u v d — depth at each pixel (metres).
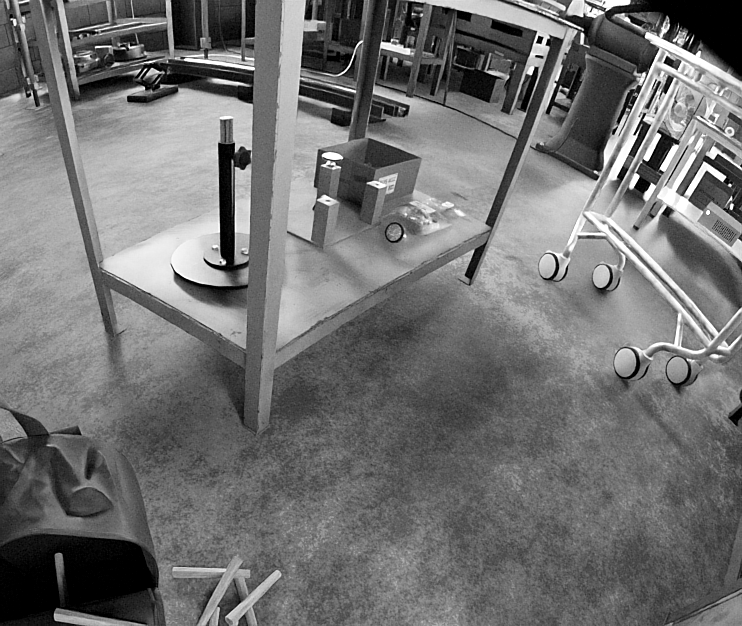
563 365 1.135
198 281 0.887
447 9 1.870
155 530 0.939
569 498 0.971
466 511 0.954
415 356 1.117
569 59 1.923
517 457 1.008
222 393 1.063
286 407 1.047
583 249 1.430
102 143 1.724
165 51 2.803
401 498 0.963
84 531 0.552
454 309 1.200
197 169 1.548
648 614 0.873
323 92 1.732
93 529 0.560
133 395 1.065
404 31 2.271
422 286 1.237
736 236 1.228
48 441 0.563
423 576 0.902
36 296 1.228
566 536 0.936
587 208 1.061
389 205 1.079
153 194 1.460
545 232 1.453
